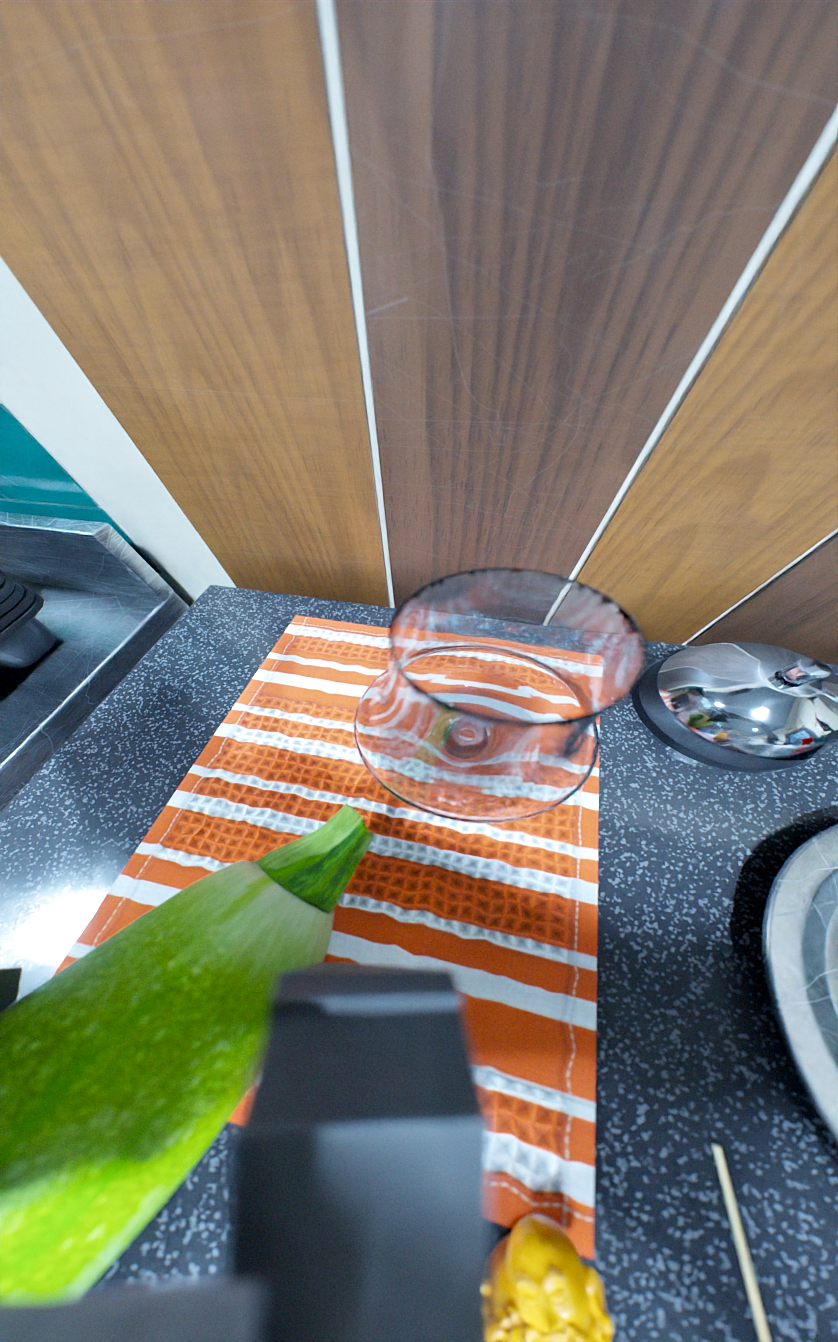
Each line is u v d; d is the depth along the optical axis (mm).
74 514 274
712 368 126
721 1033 133
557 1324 87
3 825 186
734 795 182
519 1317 90
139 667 244
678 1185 114
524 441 160
